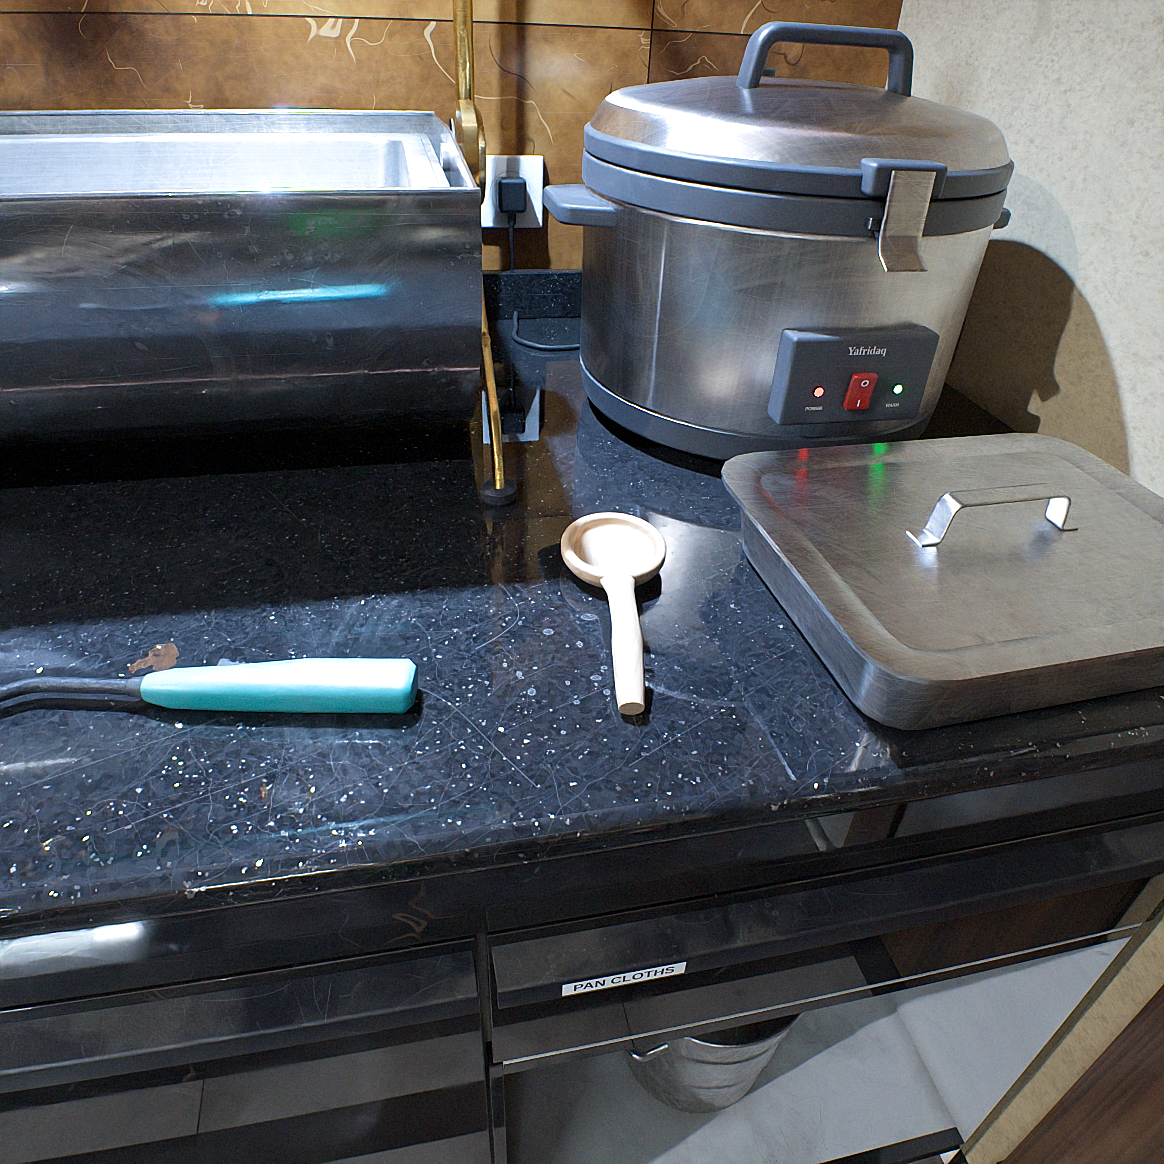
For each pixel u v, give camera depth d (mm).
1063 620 478
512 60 936
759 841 508
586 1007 585
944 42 919
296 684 464
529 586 590
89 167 763
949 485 610
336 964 489
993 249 880
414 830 414
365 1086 586
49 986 446
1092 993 799
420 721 476
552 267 1084
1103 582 513
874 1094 1057
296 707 467
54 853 392
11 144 740
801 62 1001
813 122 581
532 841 419
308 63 895
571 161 1013
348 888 406
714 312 654
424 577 593
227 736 460
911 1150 1003
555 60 945
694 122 603
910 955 651
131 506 656
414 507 673
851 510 573
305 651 522
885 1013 1147
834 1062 1089
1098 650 450
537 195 1019
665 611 573
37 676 491
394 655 522
